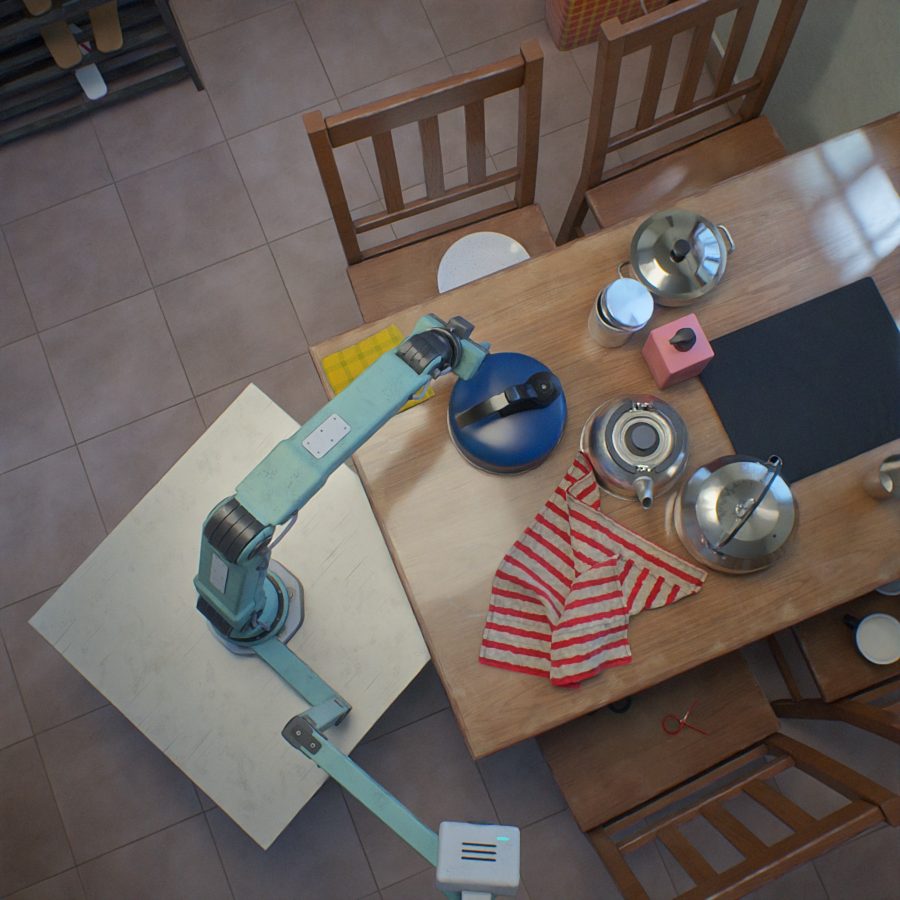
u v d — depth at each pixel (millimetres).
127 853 2326
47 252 2612
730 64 1955
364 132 1731
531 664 1663
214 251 2608
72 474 2499
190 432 2516
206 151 2662
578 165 2643
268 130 2672
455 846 1154
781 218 1814
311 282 2589
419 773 2353
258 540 1297
